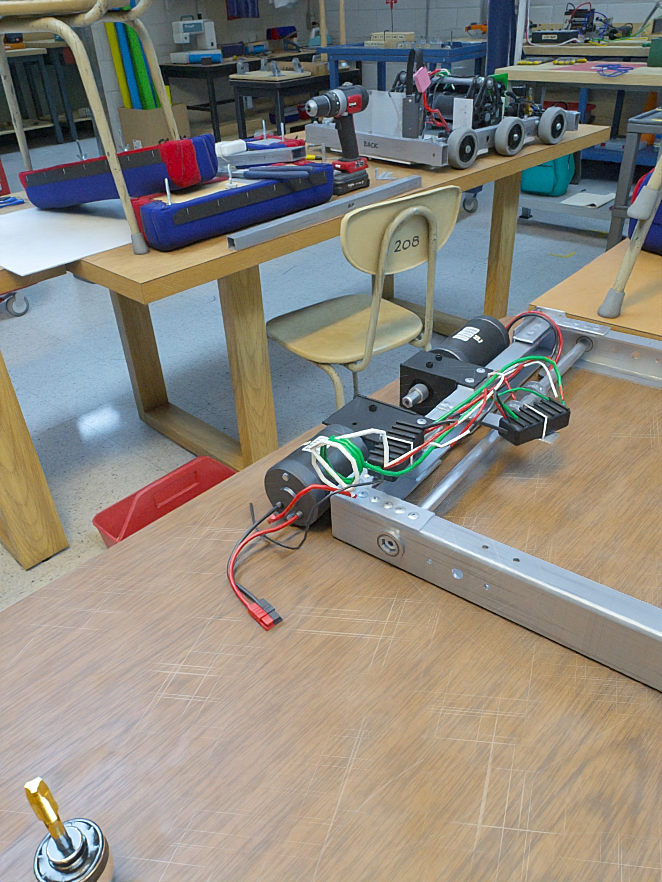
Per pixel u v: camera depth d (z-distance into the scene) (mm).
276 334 1739
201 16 5094
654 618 457
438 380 741
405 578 569
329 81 4081
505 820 401
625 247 1238
